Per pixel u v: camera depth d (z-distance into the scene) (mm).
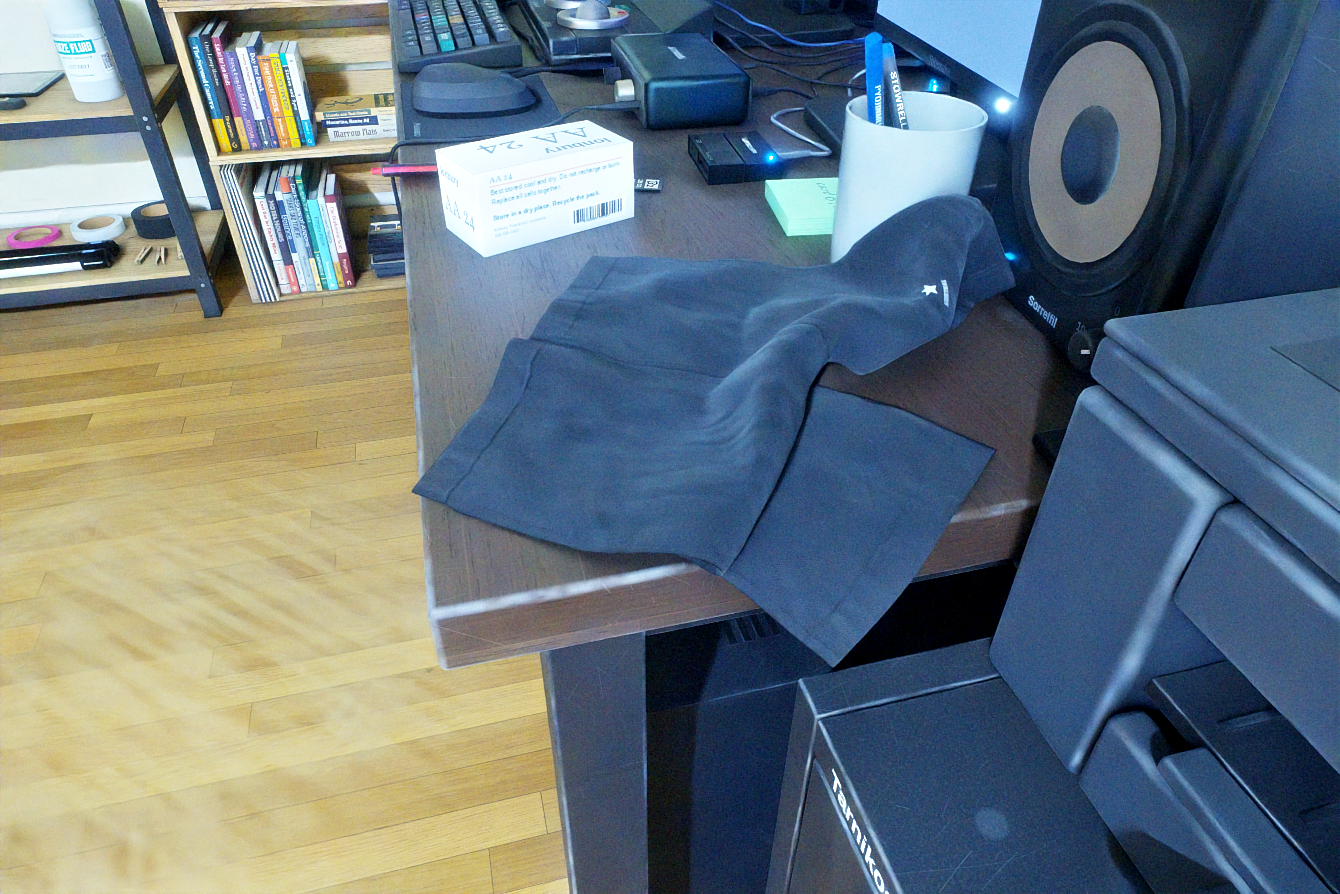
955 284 479
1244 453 244
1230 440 248
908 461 408
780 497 385
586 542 360
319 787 1084
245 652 1251
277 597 1335
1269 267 398
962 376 472
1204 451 257
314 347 1924
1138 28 399
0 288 1878
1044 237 487
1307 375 261
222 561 1396
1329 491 221
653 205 660
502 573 353
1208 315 290
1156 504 275
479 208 565
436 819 1052
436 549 364
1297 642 234
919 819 334
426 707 1179
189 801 1068
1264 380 258
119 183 2156
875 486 393
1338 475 223
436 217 640
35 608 1314
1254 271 398
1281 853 256
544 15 1033
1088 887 314
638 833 537
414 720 1163
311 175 2111
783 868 457
